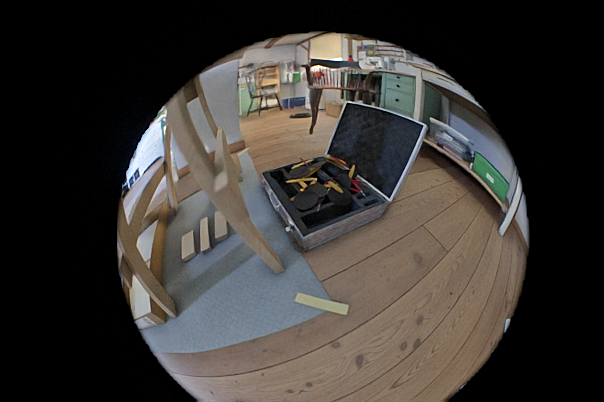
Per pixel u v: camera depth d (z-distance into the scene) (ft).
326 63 2.834
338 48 3.770
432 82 1.469
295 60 7.236
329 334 1.088
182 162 2.583
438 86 1.523
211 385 0.618
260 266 1.428
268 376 0.833
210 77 1.272
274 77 8.127
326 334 1.088
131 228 0.500
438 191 2.340
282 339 1.048
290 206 1.665
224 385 0.674
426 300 1.218
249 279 1.342
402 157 1.516
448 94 1.695
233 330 1.036
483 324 0.878
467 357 0.692
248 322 1.100
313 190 1.761
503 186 1.455
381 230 1.729
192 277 1.291
